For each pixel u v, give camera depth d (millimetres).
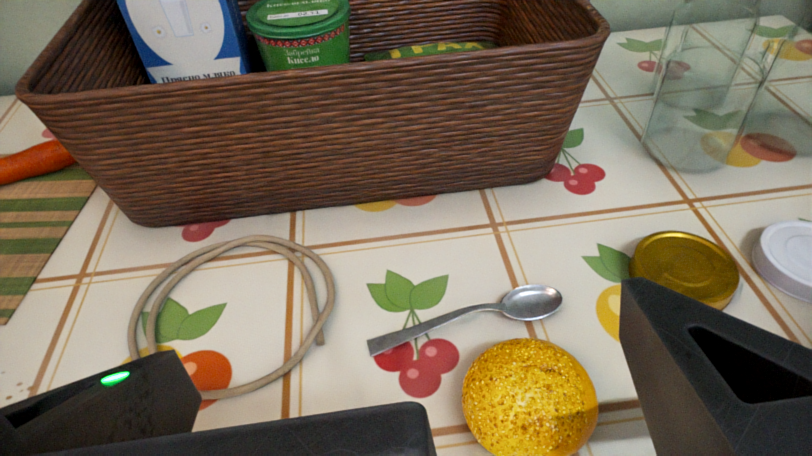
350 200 438
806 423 73
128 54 500
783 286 360
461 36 592
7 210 462
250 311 373
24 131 556
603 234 409
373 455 52
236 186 410
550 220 423
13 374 346
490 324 355
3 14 567
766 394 87
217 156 384
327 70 341
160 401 106
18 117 576
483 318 359
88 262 415
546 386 283
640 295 103
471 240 411
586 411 282
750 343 87
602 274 381
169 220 429
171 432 108
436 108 376
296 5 503
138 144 367
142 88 335
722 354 91
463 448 297
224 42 492
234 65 509
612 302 363
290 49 478
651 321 96
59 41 394
